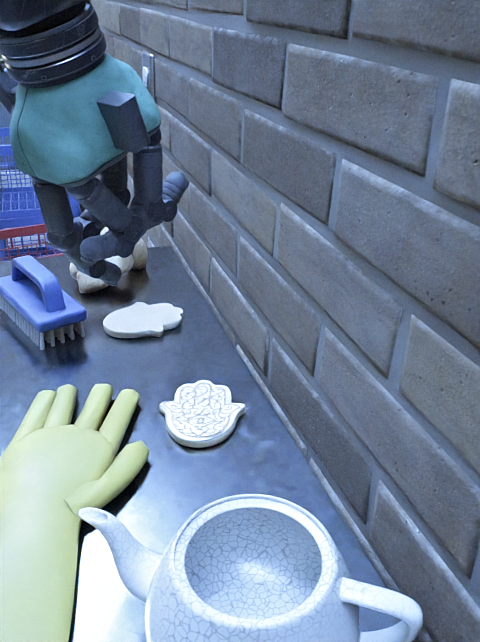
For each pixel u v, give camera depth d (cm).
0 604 40.5
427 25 33.0
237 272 71.2
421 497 39.6
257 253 63.8
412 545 41.1
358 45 40.4
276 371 62.1
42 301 73.6
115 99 36.2
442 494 37.4
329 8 42.8
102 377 67.1
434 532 38.7
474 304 32.3
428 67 33.9
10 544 44.8
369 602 34.9
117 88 37.6
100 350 71.9
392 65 37.1
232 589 43.1
